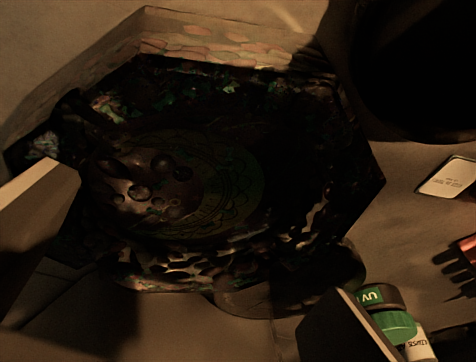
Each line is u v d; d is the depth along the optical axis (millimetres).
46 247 78
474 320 353
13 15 96
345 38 113
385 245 217
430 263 243
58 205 67
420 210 192
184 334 200
